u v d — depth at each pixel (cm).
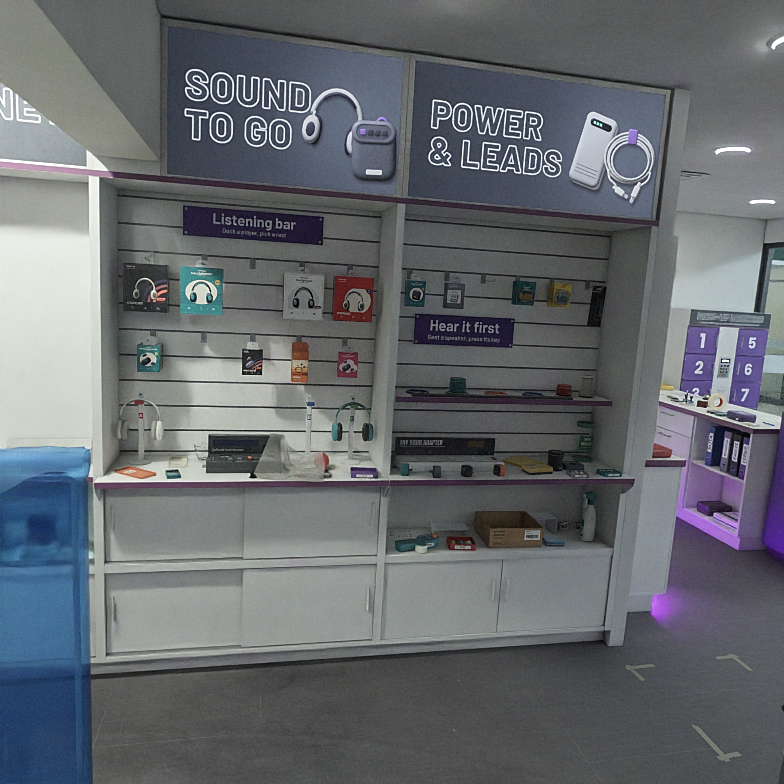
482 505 339.7
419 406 323.3
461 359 323.9
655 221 296.6
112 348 276.3
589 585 322.7
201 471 278.5
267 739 248.6
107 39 157.2
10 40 124.8
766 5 205.6
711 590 402.9
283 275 298.7
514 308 325.4
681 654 326.8
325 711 266.9
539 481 297.3
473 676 297.5
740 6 207.3
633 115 286.9
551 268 326.1
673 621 360.5
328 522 288.1
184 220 284.6
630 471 316.1
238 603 287.5
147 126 217.4
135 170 247.2
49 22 114.5
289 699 273.2
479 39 246.7
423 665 303.9
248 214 289.9
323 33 249.9
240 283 296.4
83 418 279.2
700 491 528.1
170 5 232.4
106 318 263.6
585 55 256.5
